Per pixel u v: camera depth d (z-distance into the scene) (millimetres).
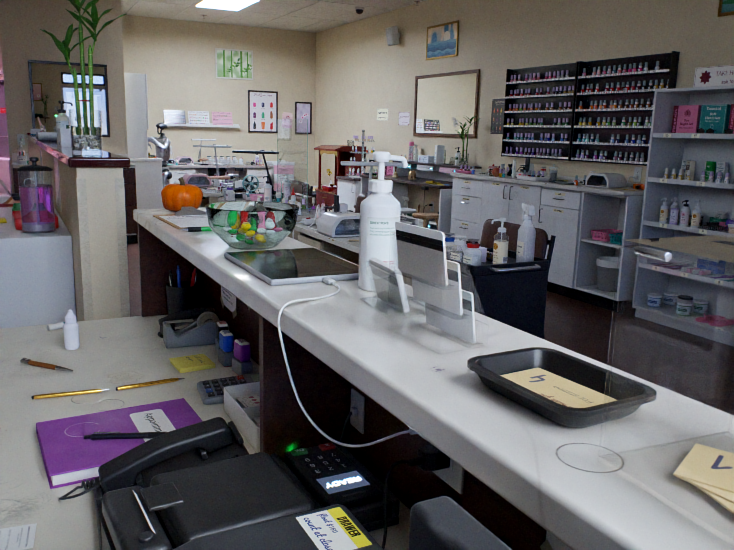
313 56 10618
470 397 573
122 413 1185
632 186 5368
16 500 943
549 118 6149
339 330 757
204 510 680
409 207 8433
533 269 2573
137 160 8079
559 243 5547
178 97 9837
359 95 9413
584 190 5232
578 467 456
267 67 10330
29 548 836
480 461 489
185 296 1790
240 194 5161
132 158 8064
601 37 5562
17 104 7292
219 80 10049
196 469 762
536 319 2688
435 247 680
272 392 1033
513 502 459
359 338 729
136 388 1358
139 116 8002
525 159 6474
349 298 904
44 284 2178
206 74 9951
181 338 1615
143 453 924
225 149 10280
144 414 1183
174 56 9707
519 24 6426
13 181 7411
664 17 5024
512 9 6499
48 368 1452
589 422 510
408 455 943
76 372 1438
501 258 2605
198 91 9945
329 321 792
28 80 7296
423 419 556
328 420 1087
